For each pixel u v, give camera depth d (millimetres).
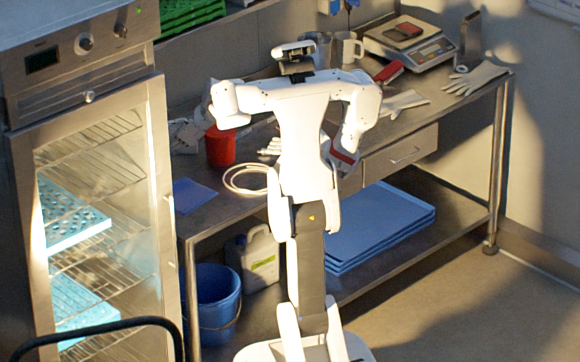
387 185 6553
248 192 5350
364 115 4824
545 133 6199
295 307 5121
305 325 5109
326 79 4763
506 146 6403
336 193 4907
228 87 4733
